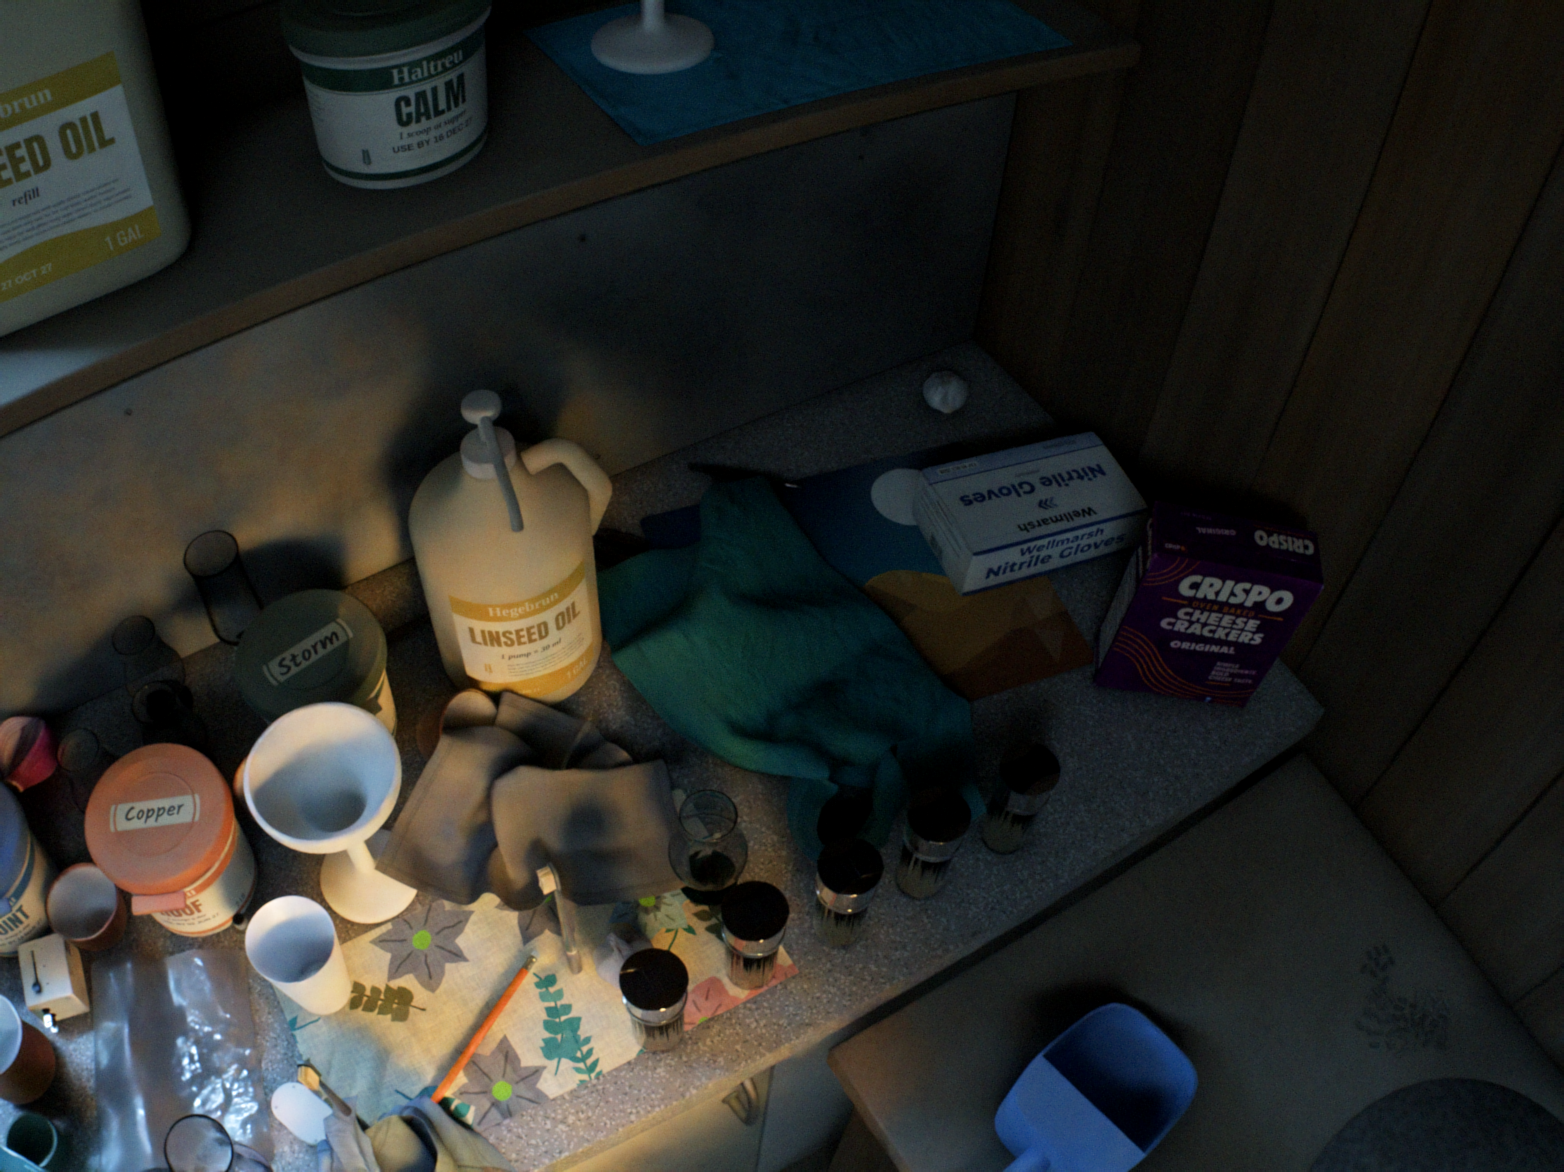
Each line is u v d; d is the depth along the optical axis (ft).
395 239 2.446
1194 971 3.692
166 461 3.397
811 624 3.984
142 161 2.171
